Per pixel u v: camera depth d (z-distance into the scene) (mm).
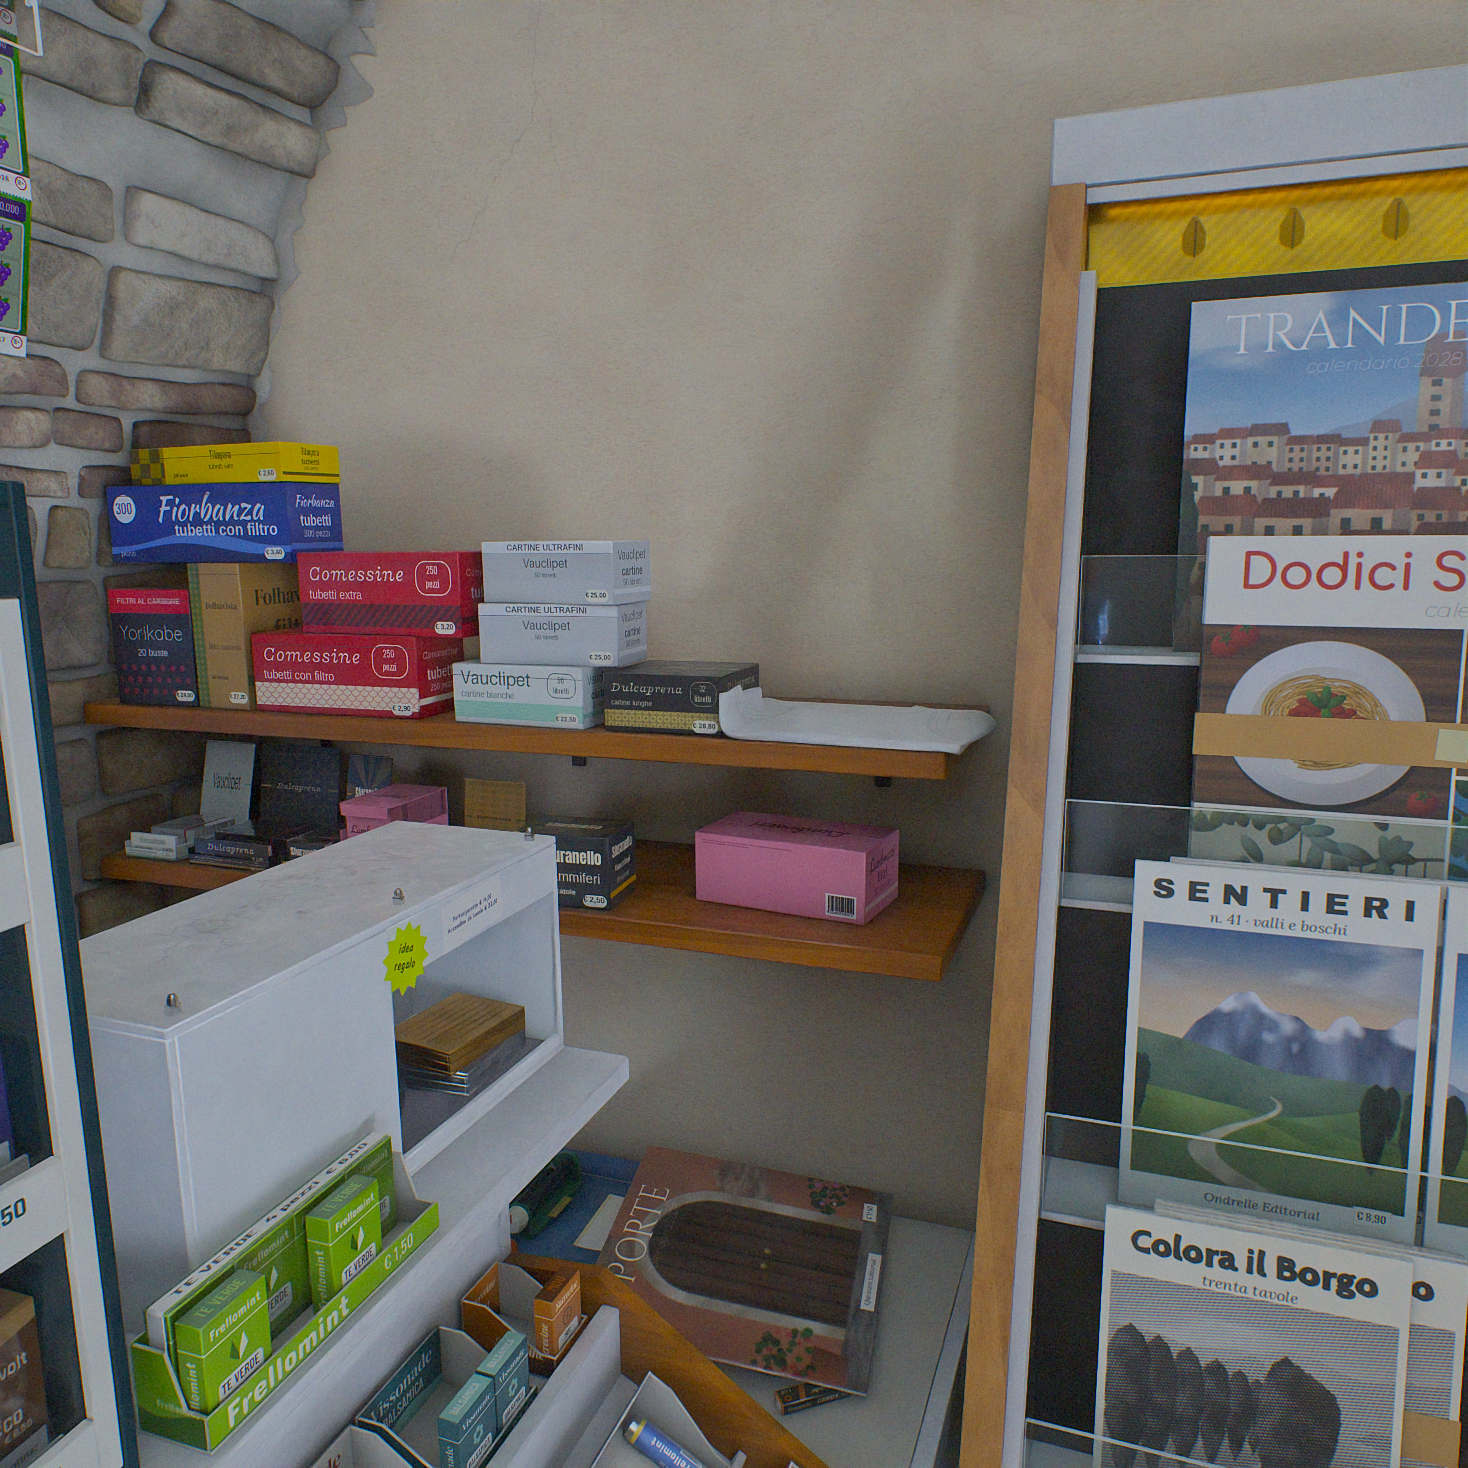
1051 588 942
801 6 1215
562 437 1396
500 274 1389
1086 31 1126
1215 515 991
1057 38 1136
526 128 1345
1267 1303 855
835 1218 1298
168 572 1478
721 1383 922
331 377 1497
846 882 1127
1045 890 920
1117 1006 972
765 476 1316
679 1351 925
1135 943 930
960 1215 1387
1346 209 969
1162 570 1046
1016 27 1147
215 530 1291
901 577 1281
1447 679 892
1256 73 1083
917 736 1061
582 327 1363
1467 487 925
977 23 1159
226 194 1388
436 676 1244
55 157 1174
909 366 1239
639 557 1161
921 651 1287
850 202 1232
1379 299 936
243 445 1260
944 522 1254
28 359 1224
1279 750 937
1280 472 971
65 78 1128
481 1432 788
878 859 1148
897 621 1291
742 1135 1474
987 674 1266
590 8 1295
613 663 1139
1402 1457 833
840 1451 1040
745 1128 1471
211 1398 555
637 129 1299
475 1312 901
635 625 1175
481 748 1181
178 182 1324
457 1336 869
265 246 1456
